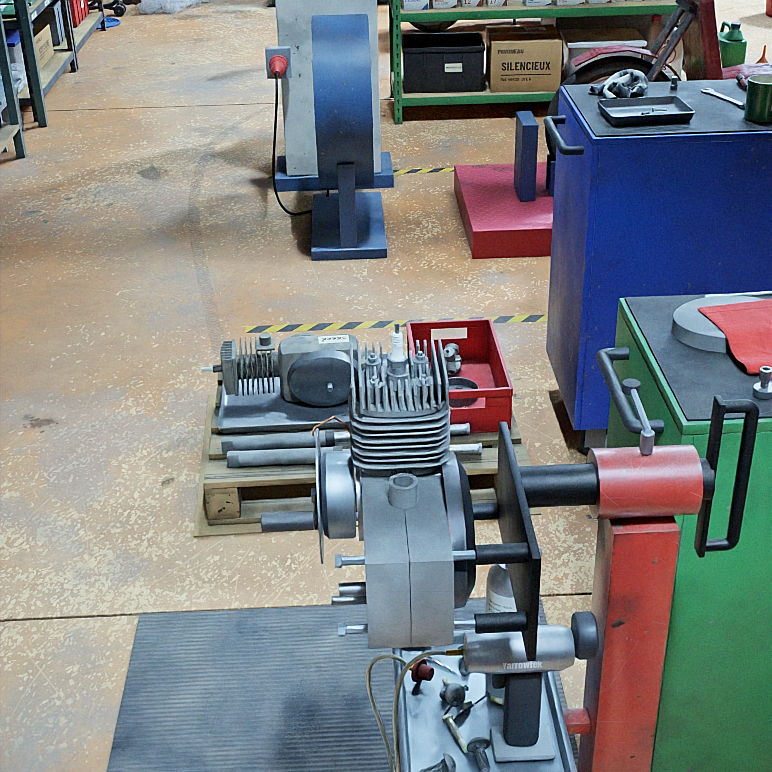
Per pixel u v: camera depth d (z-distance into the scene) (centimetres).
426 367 131.4
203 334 380.2
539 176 470.8
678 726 193.6
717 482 169.4
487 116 580.6
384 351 367.2
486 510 145.7
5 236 457.3
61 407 341.4
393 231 453.0
